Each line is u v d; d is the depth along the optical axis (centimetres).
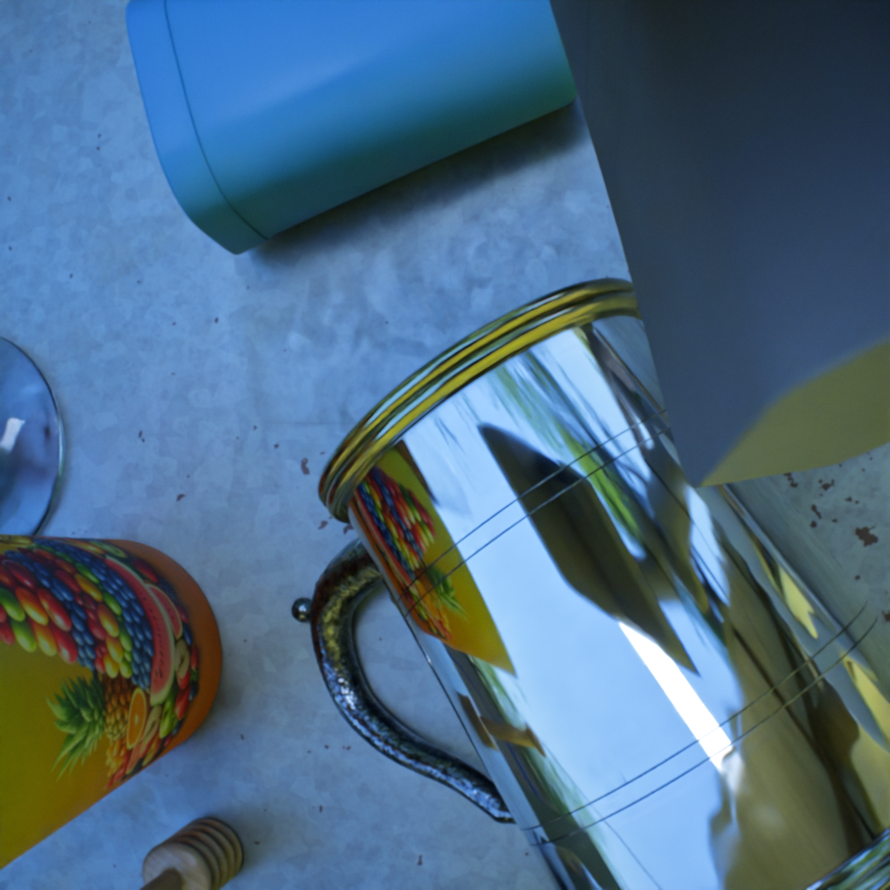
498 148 27.5
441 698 27.2
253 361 28.6
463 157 27.7
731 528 18.4
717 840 16.6
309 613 27.3
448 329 27.6
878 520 25.2
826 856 16.0
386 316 27.9
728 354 6.0
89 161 30.0
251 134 22.8
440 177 27.8
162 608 25.5
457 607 19.3
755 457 6.7
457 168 27.7
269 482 28.4
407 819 27.3
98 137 30.0
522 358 19.3
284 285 28.5
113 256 29.7
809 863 16.1
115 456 29.4
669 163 6.6
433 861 27.1
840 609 18.4
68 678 19.6
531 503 18.5
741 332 5.7
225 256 28.9
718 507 18.5
